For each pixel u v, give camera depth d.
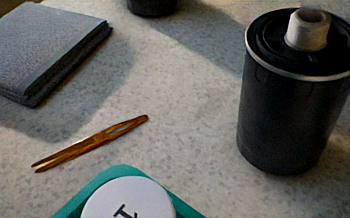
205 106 0.356
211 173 0.301
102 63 0.416
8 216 0.286
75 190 0.298
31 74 0.376
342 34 0.231
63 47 0.406
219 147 0.320
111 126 0.340
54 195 0.296
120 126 0.344
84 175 0.308
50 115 0.362
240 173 0.299
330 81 0.205
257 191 0.286
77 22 0.443
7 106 0.376
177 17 0.475
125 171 0.279
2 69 0.385
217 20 0.463
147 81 0.389
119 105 0.366
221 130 0.333
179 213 0.251
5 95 0.377
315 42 0.215
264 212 0.273
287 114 0.230
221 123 0.339
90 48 0.424
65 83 0.396
